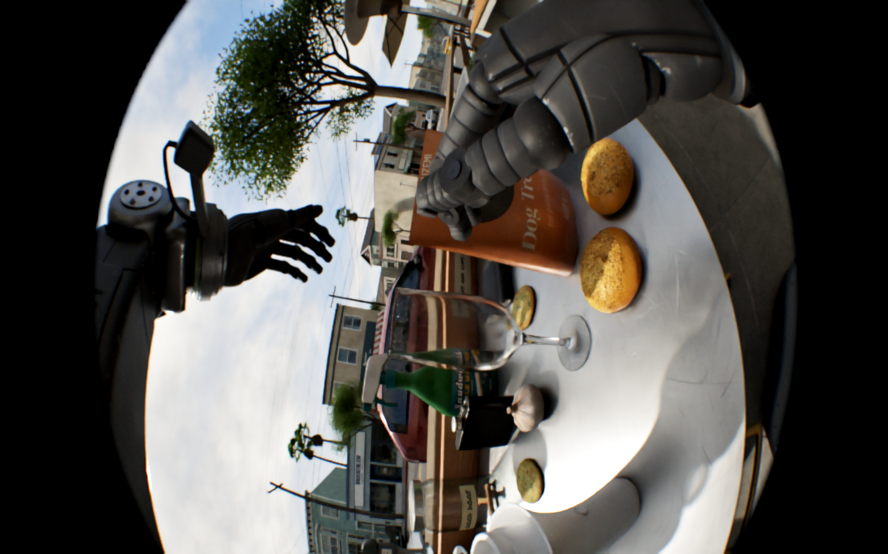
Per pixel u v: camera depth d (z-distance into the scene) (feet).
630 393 0.434
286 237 0.603
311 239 0.710
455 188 0.202
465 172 0.193
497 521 0.382
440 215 0.338
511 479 0.951
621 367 0.489
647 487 0.268
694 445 0.170
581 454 0.566
